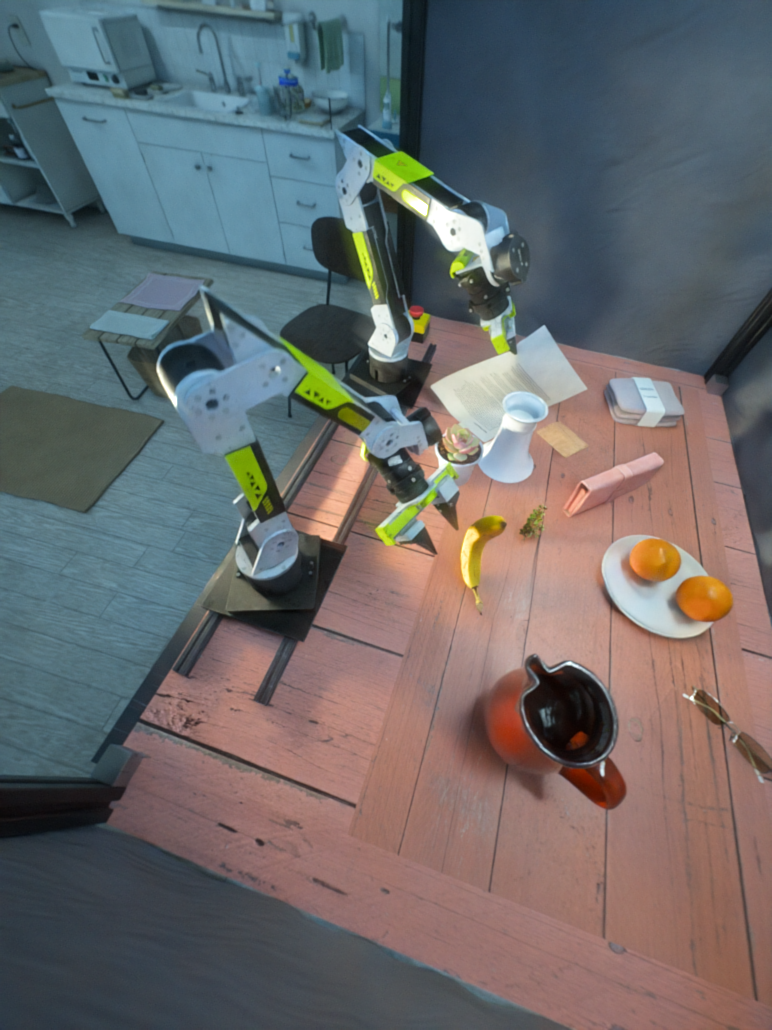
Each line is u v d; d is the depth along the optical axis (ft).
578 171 2.902
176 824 1.711
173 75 8.505
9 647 4.583
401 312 2.887
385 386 3.216
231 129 7.580
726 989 1.521
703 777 1.908
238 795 1.779
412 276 3.825
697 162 2.694
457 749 1.920
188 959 1.002
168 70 8.461
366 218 2.471
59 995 0.752
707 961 1.558
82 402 6.842
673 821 1.805
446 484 2.212
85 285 8.999
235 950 1.114
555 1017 1.459
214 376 1.146
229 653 2.119
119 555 5.303
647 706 2.075
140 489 5.922
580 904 1.632
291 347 1.417
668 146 2.672
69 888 1.131
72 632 4.713
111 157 8.524
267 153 7.736
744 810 1.842
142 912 1.163
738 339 3.335
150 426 6.605
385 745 1.914
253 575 1.963
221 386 1.169
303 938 1.387
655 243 3.096
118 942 0.979
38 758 4.006
